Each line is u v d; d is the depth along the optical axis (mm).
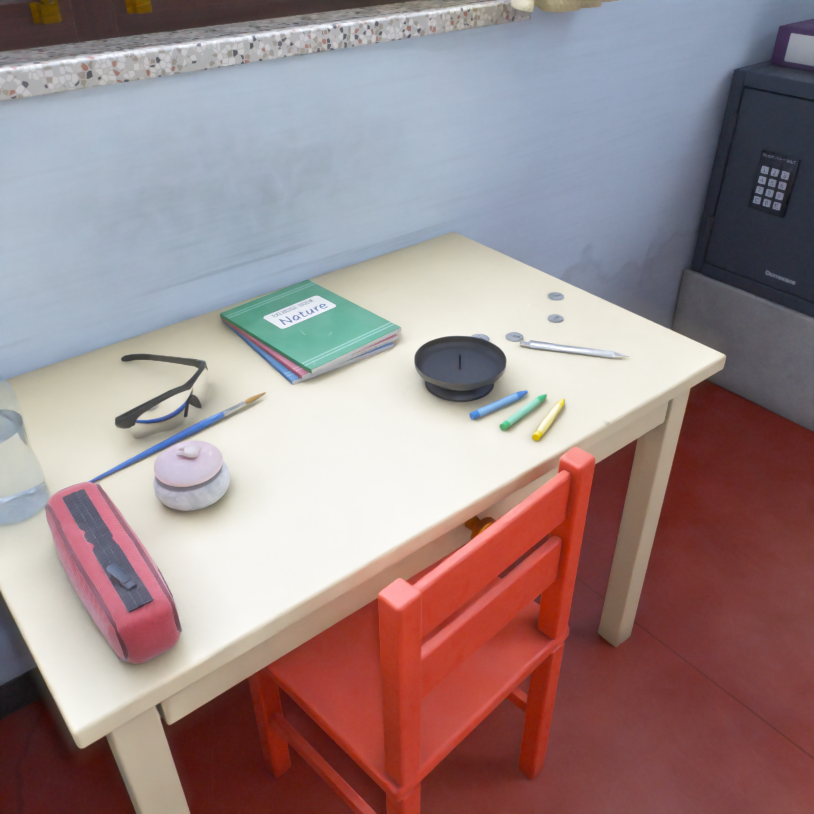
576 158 1479
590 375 962
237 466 819
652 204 1712
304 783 1116
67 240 944
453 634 746
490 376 922
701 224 1835
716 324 1891
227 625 649
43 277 946
